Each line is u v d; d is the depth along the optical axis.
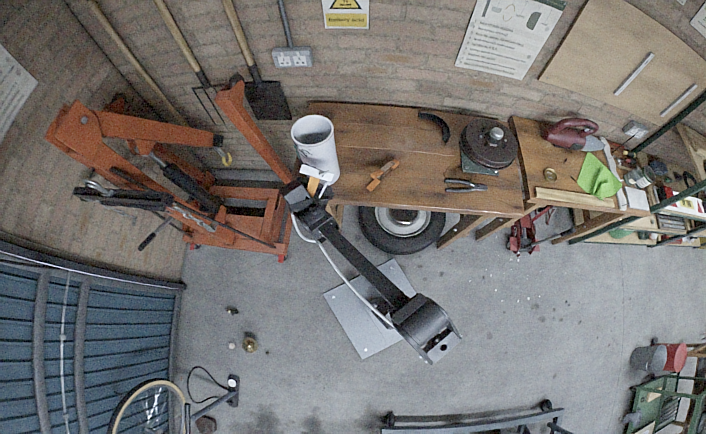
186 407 0.900
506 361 1.477
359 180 1.011
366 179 1.012
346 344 1.567
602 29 0.534
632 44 0.523
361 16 0.750
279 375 1.493
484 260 1.731
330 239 0.643
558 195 0.959
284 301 1.666
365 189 0.998
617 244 1.719
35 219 0.612
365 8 0.716
